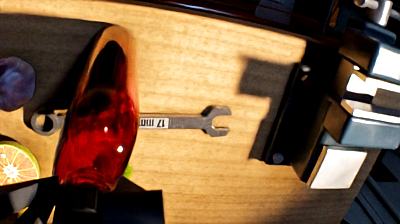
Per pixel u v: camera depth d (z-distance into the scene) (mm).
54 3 288
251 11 447
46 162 368
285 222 492
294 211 483
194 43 334
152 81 346
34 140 352
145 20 314
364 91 337
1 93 272
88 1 295
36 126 332
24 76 286
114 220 96
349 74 327
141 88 347
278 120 390
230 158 411
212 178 421
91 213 142
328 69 376
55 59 314
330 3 1017
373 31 304
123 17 309
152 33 322
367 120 294
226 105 374
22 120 338
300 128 390
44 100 332
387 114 296
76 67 323
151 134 375
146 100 355
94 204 145
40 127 339
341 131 298
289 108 377
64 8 292
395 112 311
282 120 384
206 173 415
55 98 334
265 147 413
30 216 142
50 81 324
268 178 439
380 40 265
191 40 332
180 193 424
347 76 330
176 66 342
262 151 415
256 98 377
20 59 292
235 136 396
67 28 302
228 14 404
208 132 378
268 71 364
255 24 357
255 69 360
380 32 306
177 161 399
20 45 299
